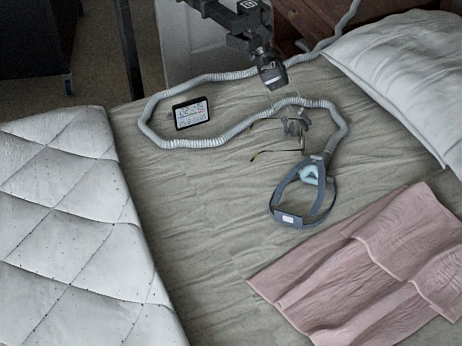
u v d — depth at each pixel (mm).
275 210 1526
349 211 1566
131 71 2325
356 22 2201
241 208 1592
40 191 1629
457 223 1513
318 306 1368
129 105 1917
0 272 1444
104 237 1504
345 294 1386
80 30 3524
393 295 1349
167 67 2843
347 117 1825
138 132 1824
